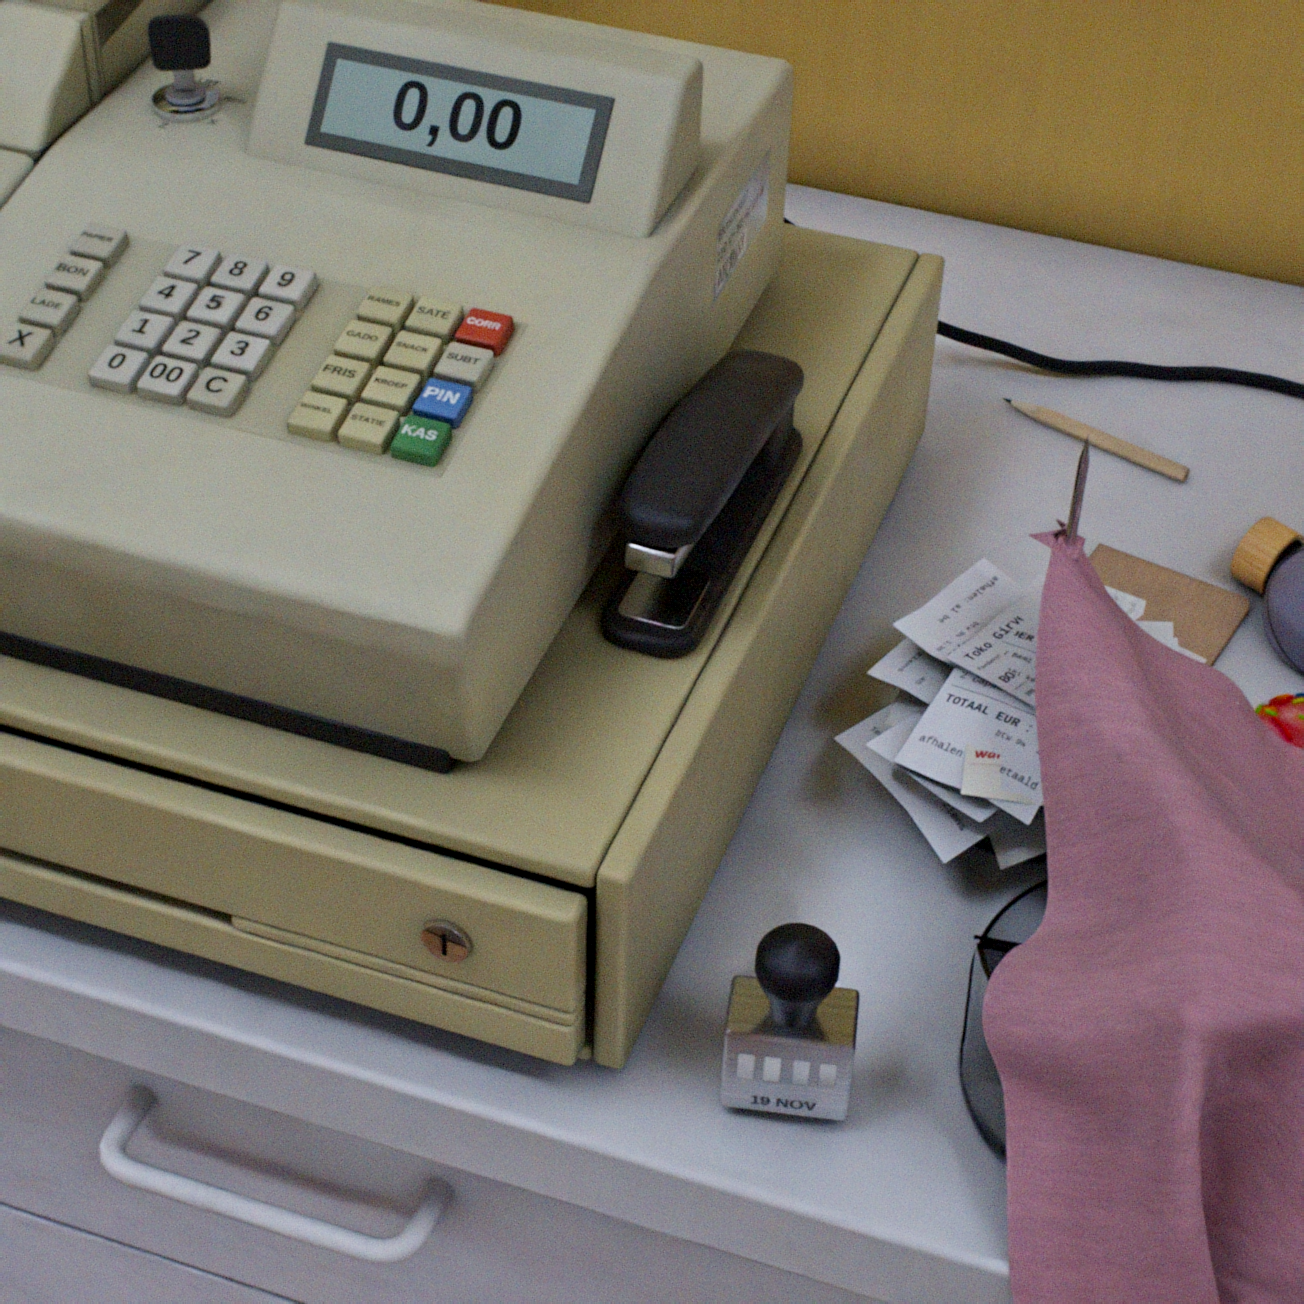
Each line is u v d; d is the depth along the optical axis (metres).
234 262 0.892
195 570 0.809
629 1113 0.875
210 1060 0.912
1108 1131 0.803
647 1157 0.861
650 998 0.891
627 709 0.877
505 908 0.824
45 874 0.901
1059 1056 0.804
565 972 0.833
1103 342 1.255
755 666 0.927
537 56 0.919
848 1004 0.855
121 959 0.923
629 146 0.909
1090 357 1.244
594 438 0.874
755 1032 0.845
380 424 0.836
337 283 0.893
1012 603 0.987
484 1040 0.872
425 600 0.793
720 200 0.959
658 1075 0.888
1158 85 1.262
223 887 0.869
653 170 0.907
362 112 0.933
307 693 0.843
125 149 0.947
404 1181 0.962
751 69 1.009
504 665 0.837
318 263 0.901
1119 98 1.274
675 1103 0.879
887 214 1.344
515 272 0.894
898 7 1.285
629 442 0.918
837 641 1.072
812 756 1.017
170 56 0.957
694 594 0.912
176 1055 0.917
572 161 0.913
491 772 0.851
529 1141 0.875
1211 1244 0.813
